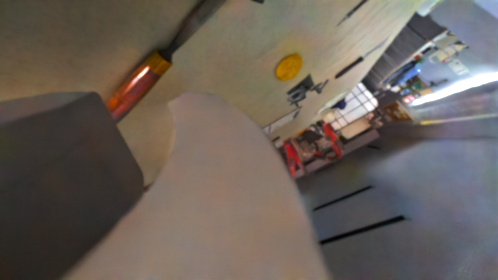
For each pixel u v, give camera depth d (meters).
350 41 0.432
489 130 2.037
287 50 0.311
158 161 0.466
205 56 0.219
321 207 2.882
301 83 0.512
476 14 1.209
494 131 1.989
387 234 1.563
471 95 1.991
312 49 0.360
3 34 0.110
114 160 0.062
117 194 0.062
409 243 1.351
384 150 3.971
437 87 2.418
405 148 3.338
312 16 0.263
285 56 0.326
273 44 0.273
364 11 0.334
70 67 0.148
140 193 0.084
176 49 0.175
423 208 1.614
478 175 1.615
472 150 2.042
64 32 0.126
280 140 1.932
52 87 0.155
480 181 1.535
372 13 0.360
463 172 1.770
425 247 1.248
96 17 0.128
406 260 1.236
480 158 1.826
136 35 0.154
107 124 0.063
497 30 1.163
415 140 3.444
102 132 0.057
